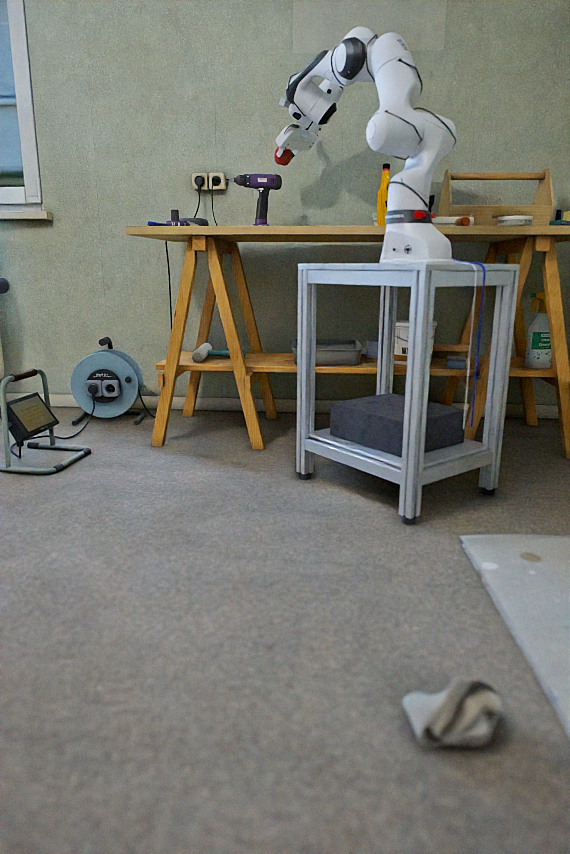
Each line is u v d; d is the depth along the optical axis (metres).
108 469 2.003
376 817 0.739
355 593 1.247
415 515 1.582
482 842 0.708
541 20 2.331
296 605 1.202
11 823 0.729
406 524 1.584
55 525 1.569
